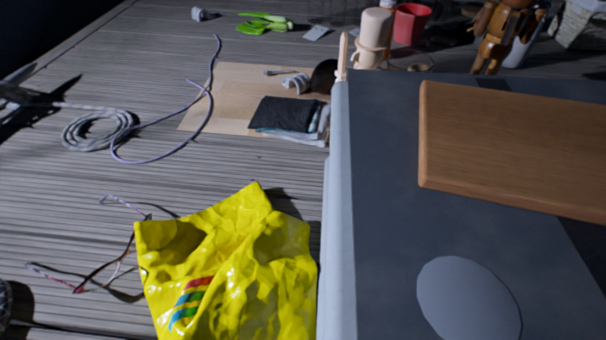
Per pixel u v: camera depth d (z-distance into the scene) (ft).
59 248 1.588
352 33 3.386
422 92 1.261
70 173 1.948
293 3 4.108
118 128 2.216
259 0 4.183
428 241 0.837
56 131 2.226
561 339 0.676
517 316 0.706
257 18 3.743
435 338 0.672
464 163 0.964
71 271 1.504
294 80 2.528
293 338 1.250
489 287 0.751
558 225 0.879
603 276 0.775
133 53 3.071
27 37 5.101
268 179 1.931
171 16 3.744
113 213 1.742
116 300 1.410
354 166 1.031
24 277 1.482
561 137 1.057
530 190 0.891
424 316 0.703
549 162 0.972
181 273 1.493
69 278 1.480
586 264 0.797
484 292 0.742
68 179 1.914
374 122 1.198
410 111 1.251
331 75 2.431
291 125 2.210
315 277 1.376
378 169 1.023
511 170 0.945
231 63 2.947
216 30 3.482
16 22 4.721
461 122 1.109
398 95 1.332
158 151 2.095
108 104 2.465
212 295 1.251
